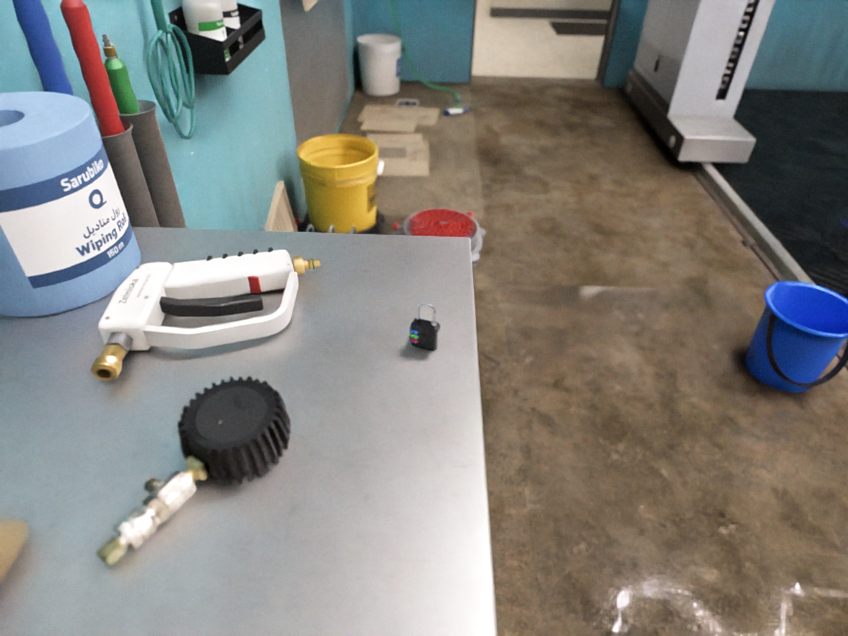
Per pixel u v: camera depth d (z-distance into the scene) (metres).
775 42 4.060
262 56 1.947
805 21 3.970
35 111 0.634
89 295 0.680
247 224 1.851
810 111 3.879
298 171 2.517
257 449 0.484
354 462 0.513
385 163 3.121
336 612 0.411
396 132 3.496
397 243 0.805
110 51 0.907
